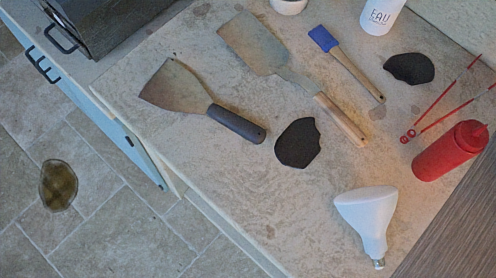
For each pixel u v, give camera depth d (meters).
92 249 1.511
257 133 0.726
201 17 0.839
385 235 0.654
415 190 0.722
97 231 1.537
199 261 1.516
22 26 0.976
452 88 0.805
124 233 1.540
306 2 0.829
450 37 0.856
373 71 0.810
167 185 1.547
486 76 0.821
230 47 0.797
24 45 1.459
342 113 0.740
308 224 0.691
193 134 0.742
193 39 0.817
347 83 0.797
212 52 0.808
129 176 1.624
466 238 0.693
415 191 0.722
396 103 0.786
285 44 0.823
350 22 0.852
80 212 1.561
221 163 0.724
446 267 0.673
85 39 0.842
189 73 0.776
